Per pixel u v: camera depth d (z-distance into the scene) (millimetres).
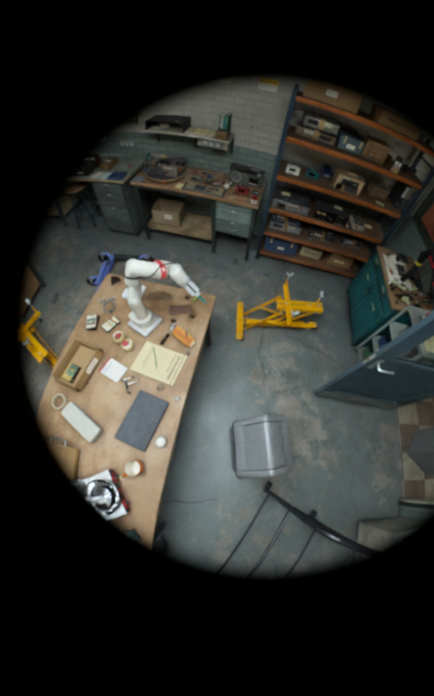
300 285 3079
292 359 2486
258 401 2180
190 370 1408
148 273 1088
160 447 1128
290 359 2480
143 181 2241
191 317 1597
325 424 2199
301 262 3129
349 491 1917
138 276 1127
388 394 2031
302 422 2164
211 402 2085
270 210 2512
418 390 1845
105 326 1410
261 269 3078
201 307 1656
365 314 2533
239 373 2281
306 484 1888
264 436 1267
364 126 2000
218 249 3101
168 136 2274
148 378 1327
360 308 2676
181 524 1545
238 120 2109
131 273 1052
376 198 2398
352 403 2369
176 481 1701
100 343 1362
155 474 1086
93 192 2925
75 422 1059
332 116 1973
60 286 2316
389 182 2464
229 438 1961
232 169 2420
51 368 1877
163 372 1360
